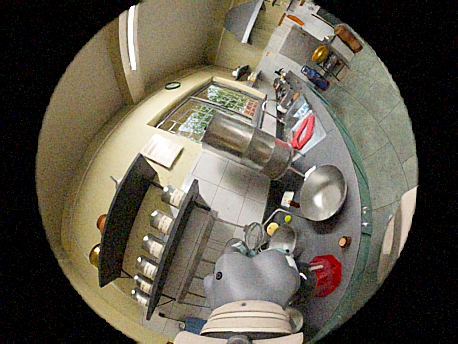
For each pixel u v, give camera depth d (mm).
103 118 617
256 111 1447
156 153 698
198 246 556
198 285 435
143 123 793
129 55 311
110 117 721
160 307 251
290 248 422
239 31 754
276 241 490
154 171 627
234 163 832
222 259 84
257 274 62
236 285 52
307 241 351
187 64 1462
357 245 114
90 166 486
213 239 572
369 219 217
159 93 1015
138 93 812
